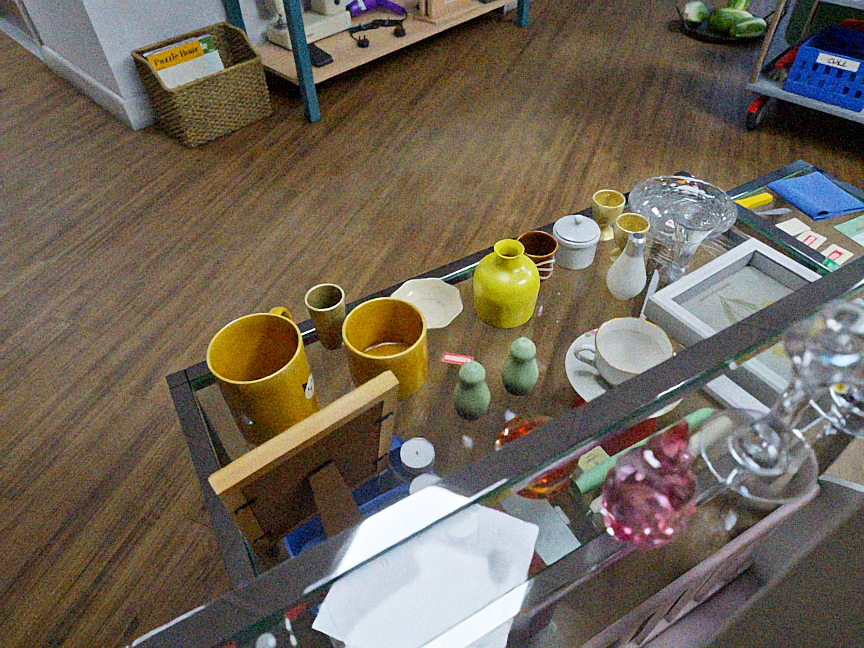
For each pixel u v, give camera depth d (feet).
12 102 8.451
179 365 4.896
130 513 3.992
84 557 3.791
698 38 9.246
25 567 3.758
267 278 5.620
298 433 1.465
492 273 2.468
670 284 2.621
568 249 2.781
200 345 5.045
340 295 2.451
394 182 6.695
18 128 7.895
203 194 6.651
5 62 9.476
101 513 3.999
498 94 8.132
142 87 7.584
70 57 8.240
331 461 1.685
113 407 4.617
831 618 0.634
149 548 3.819
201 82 7.005
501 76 8.525
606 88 8.153
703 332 2.401
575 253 2.785
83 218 6.403
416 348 2.190
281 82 8.624
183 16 7.506
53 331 5.219
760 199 3.721
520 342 2.202
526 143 7.198
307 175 6.856
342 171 6.892
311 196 6.554
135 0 7.032
